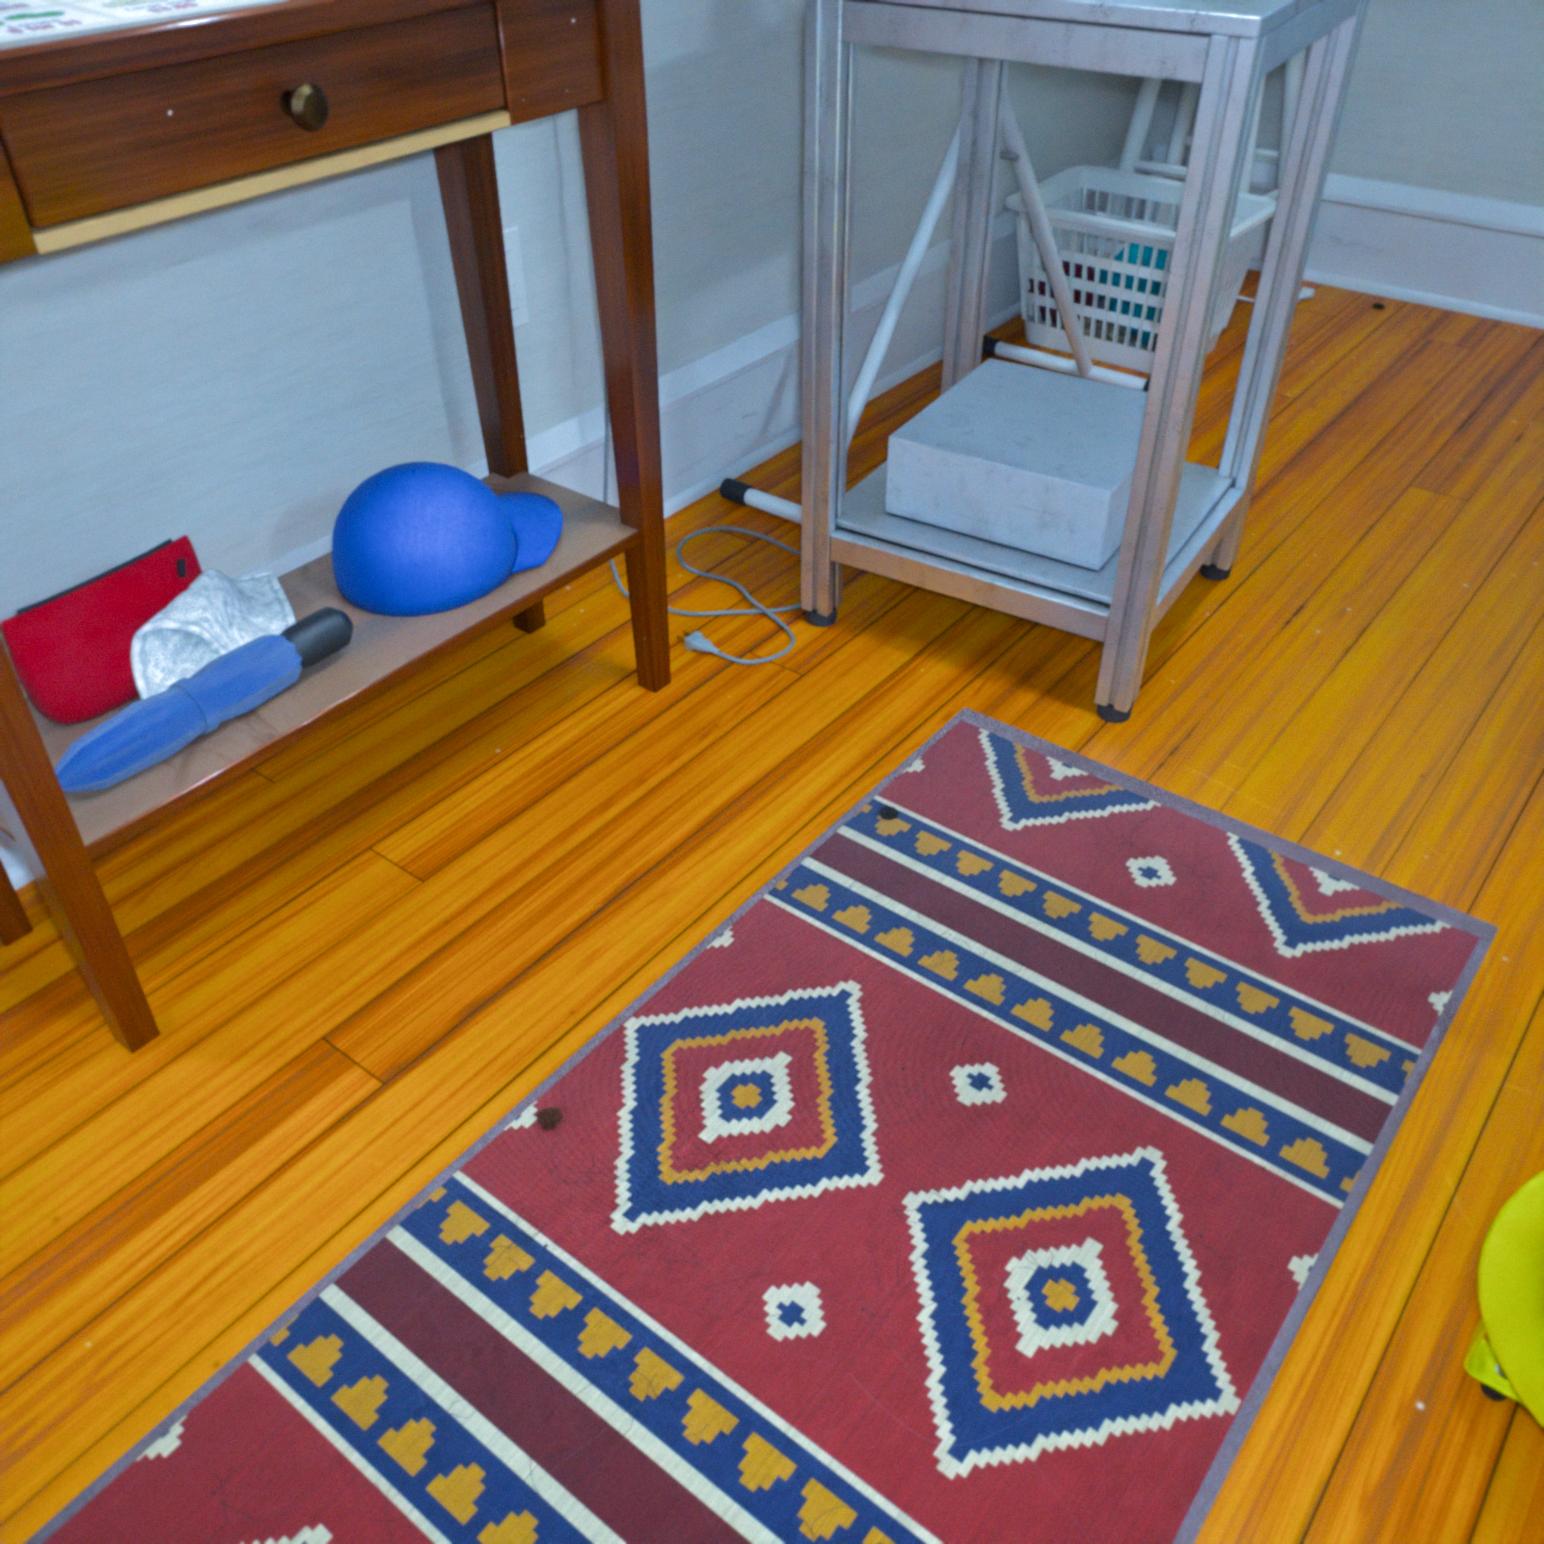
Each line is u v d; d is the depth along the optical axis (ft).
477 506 4.479
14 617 3.789
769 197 6.328
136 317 4.163
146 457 4.360
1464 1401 3.132
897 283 6.236
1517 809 4.776
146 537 4.466
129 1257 3.436
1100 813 4.742
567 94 3.882
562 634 5.698
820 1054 3.909
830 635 5.681
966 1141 3.672
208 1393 3.141
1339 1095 3.787
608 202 4.197
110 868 4.574
